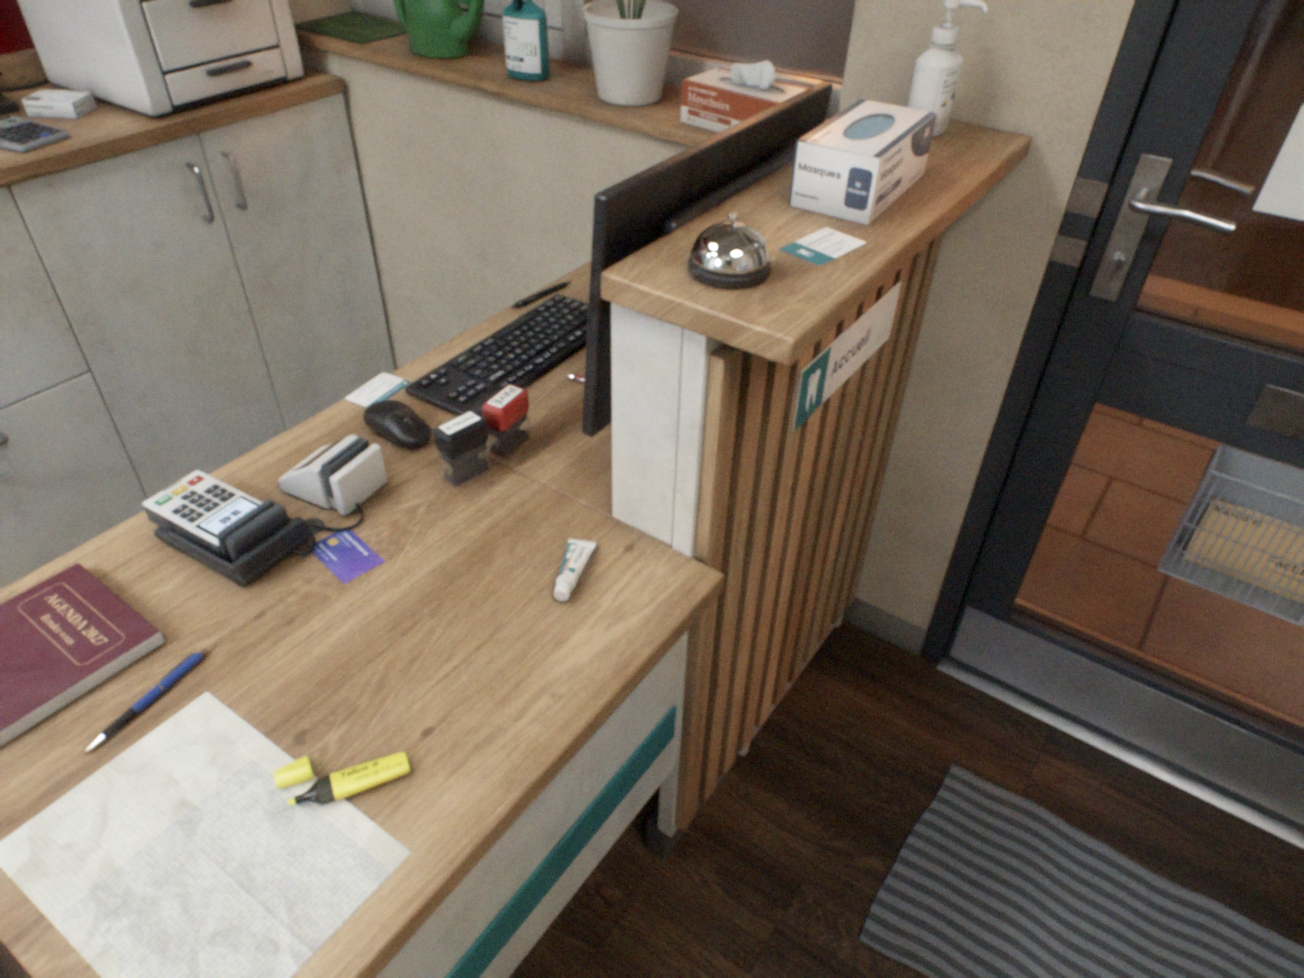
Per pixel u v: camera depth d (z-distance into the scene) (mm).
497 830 825
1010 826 1629
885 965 1445
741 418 1022
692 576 1066
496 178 1938
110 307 1819
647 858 1573
